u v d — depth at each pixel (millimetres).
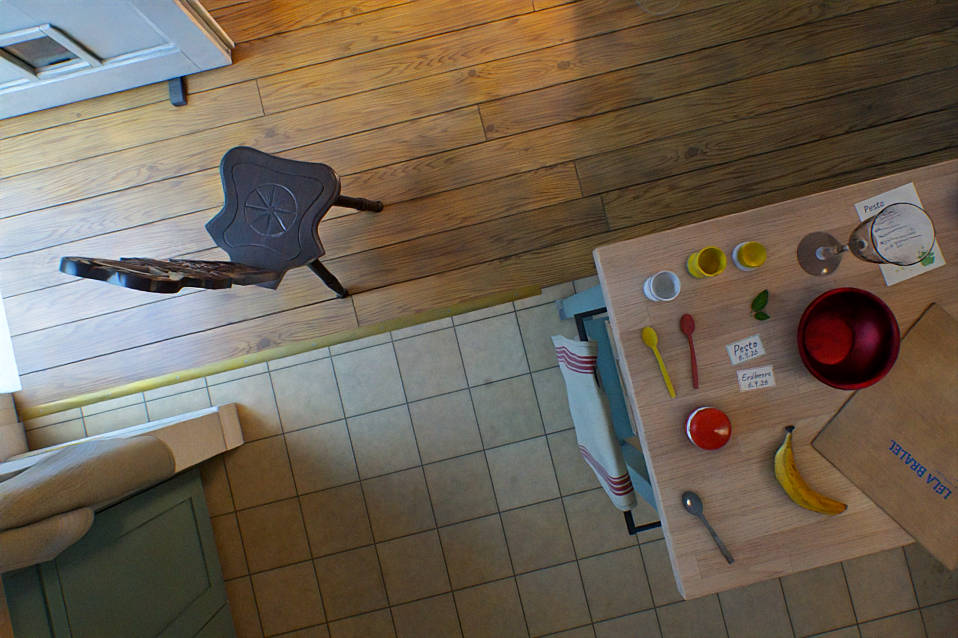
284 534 1869
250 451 1879
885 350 955
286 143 1918
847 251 1000
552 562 1865
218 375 1888
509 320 1896
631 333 995
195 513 1682
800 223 1002
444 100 1924
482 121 1922
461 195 1912
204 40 1755
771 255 1000
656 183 1913
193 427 1625
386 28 1933
